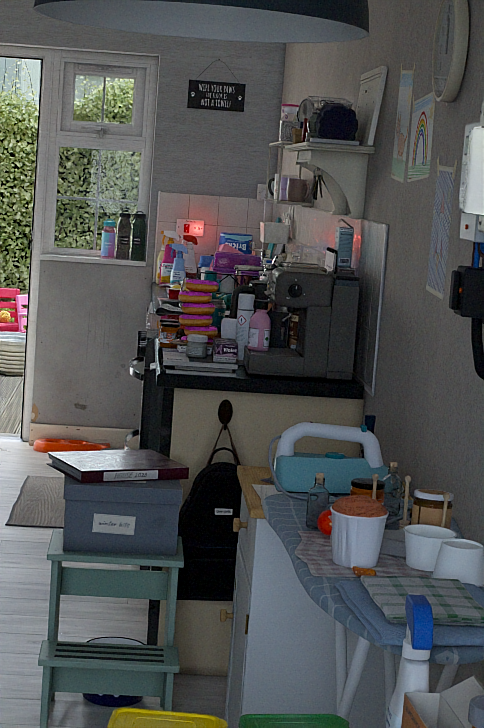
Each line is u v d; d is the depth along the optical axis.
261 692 3.216
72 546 3.837
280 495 2.937
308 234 5.936
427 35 3.656
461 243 3.122
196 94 7.559
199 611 4.335
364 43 4.746
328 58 5.697
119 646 3.824
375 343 4.112
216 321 4.834
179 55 7.535
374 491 2.660
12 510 6.235
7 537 5.804
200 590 4.140
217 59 7.551
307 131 4.504
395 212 3.965
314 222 5.756
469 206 2.735
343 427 3.024
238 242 7.362
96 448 7.615
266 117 7.606
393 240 3.969
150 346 5.260
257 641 3.200
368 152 4.389
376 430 4.049
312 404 4.275
